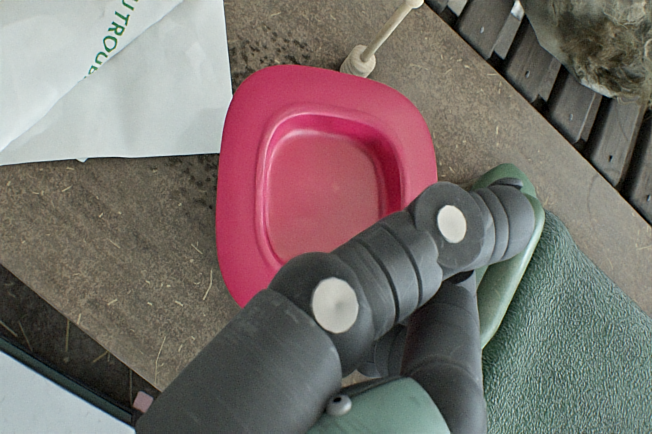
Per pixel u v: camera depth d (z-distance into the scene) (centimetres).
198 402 11.4
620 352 43.9
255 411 11.3
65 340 105.6
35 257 33.1
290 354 12.2
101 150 34.9
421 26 46.1
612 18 44.6
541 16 50.1
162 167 36.8
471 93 46.5
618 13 44.1
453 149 44.7
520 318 40.3
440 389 12.7
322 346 12.6
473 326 15.7
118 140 35.8
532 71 49.3
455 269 14.9
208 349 12.7
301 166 32.0
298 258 14.3
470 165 45.0
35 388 76.1
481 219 15.6
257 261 28.3
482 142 45.8
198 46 38.7
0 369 75.0
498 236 15.9
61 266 33.5
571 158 48.9
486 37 48.3
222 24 39.9
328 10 43.4
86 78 35.8
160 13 36.9
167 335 34.8
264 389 11.6
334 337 13.0
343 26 43.6
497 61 50.8
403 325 21.2
